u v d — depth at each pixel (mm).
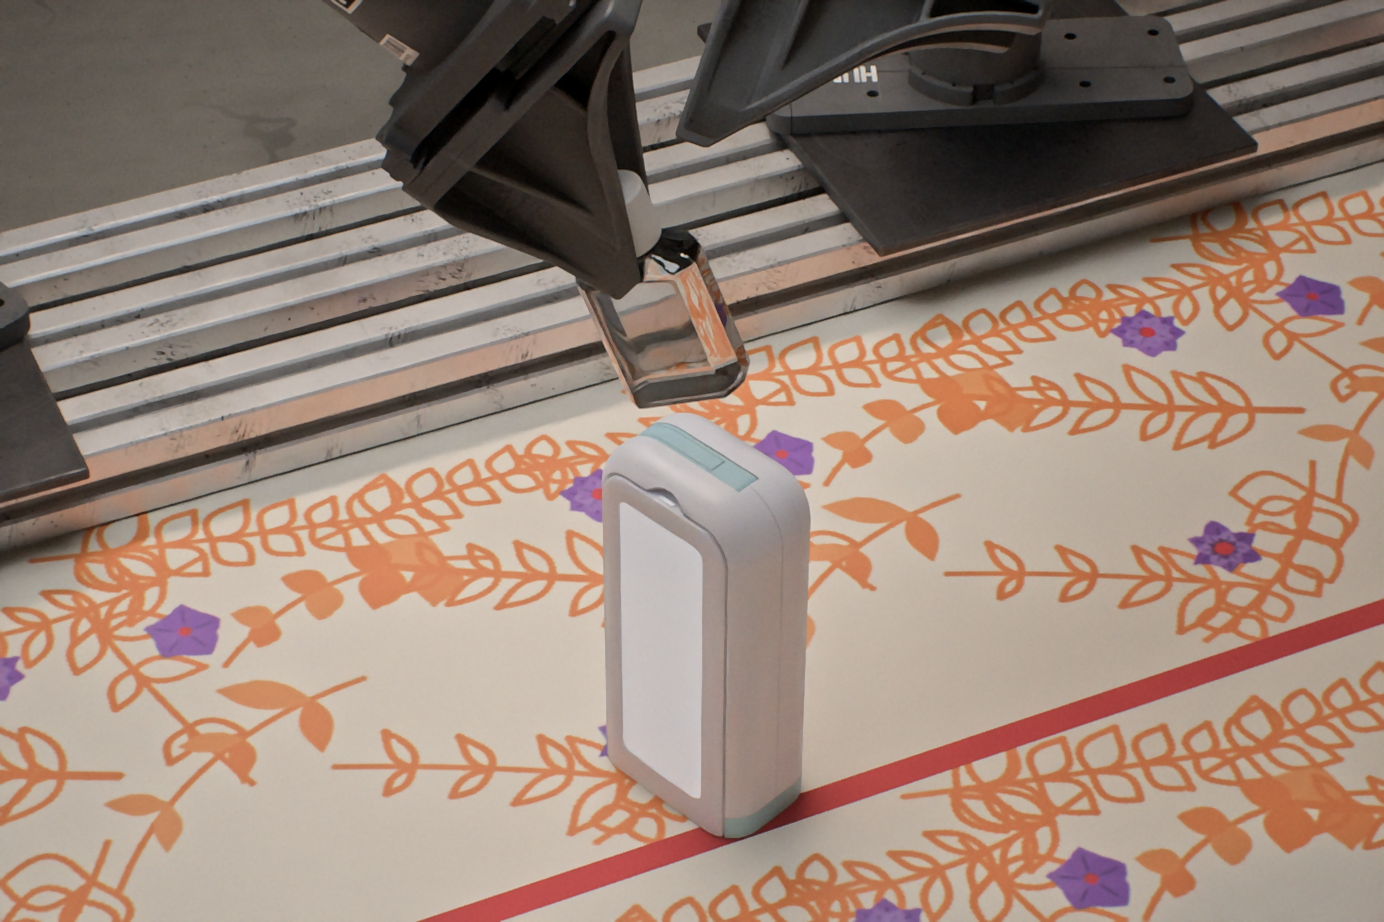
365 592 1379
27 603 1374
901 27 1098
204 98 2943
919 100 1551
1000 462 1442
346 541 1403
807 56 1098
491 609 1372
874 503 1422
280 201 1517
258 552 1398
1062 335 1509
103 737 1316
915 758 1308
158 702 1330
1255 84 1589
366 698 1332
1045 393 1478
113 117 2921
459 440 1453
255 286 1478
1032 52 1547
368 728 1320
